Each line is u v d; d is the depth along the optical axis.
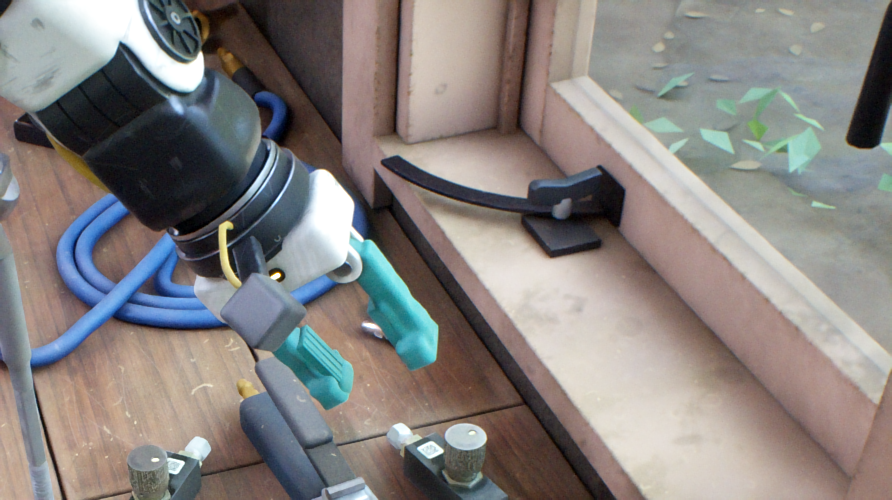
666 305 0.913
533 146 1.078
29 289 1.120
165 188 0.595
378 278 0.639
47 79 0.554
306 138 1.265
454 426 0.862
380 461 0.932
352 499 0.843
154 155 0.583
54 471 0.953
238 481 0.929
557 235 0.971
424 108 1.076
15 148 1.296
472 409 0.964
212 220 0.663
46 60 0.545
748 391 0.842
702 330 0.890
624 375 0.863
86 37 0.536
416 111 1.077
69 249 1.136
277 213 0.602
